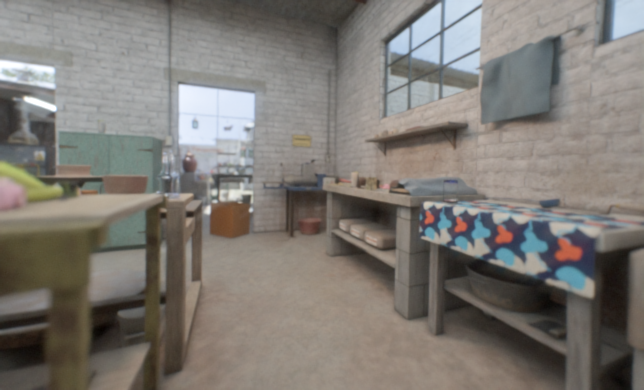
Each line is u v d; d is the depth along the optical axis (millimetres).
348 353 1292
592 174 1259
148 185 2909
